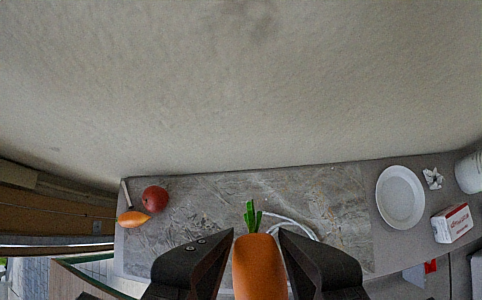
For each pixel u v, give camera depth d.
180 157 0.310
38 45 0.068
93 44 0.086
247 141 0.261
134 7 0.072
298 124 0.218
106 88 0.130
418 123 0.205
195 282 0.062
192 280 0.059
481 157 0.230
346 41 0.101
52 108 0.135
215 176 0.399
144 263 0.346
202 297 0.080
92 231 0.520
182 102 0.166
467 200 0.284
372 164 0.365
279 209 0.358
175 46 0.105
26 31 0.055
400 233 0.301
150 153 0.285
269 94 0.162
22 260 1.305
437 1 0.053
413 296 0.852
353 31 0.092
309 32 0.098
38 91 0.106
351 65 0.122
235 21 0.091
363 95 0.158
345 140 0.267
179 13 0.082
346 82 0.142
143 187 0.412
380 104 0.170
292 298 1.026
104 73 0.113
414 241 0.288
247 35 0.102
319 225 0.336
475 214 0.265
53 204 0.379
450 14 0.057
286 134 0.244
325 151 0.312
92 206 0.543
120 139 0.227
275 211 0.358
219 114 0.191
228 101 0.170
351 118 0.202
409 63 0.108
